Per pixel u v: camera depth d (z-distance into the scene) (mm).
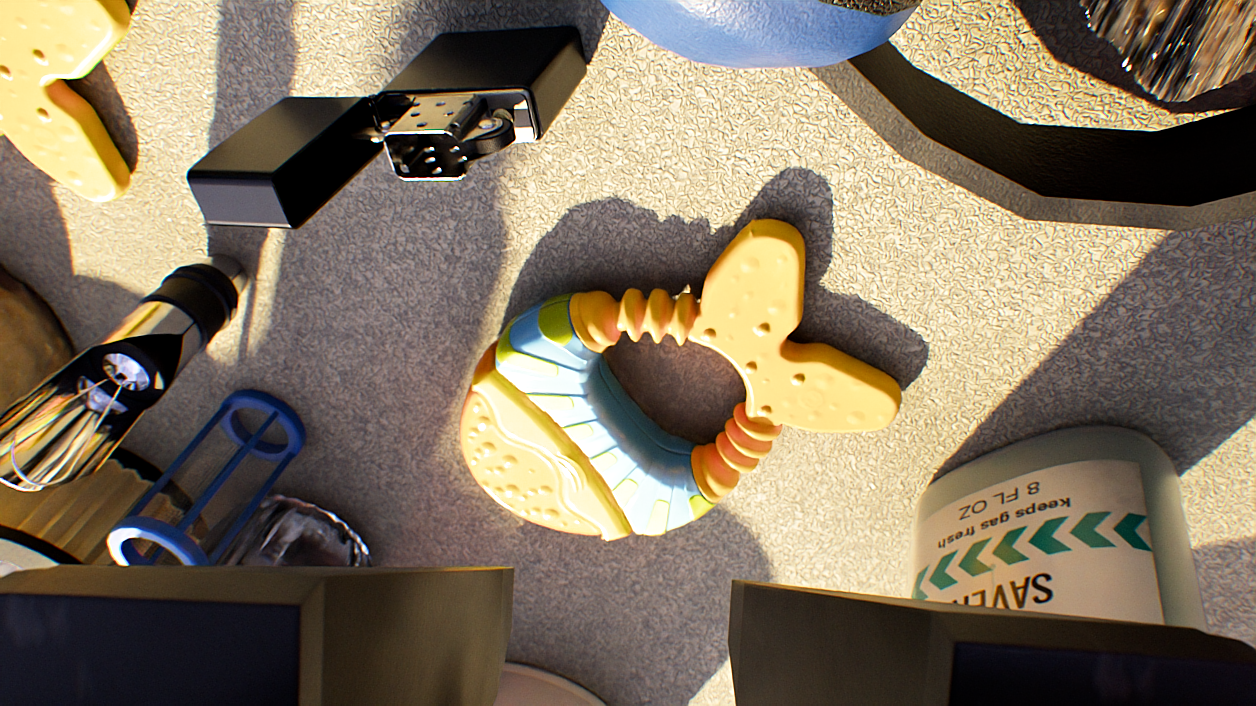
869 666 100
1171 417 270
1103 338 261
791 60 171
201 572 86
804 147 250
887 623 96
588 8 243
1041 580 244
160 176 310
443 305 312
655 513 310
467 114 216
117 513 390
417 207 292
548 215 282
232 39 274
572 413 294
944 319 269
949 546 274
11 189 330
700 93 248
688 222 271
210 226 317
